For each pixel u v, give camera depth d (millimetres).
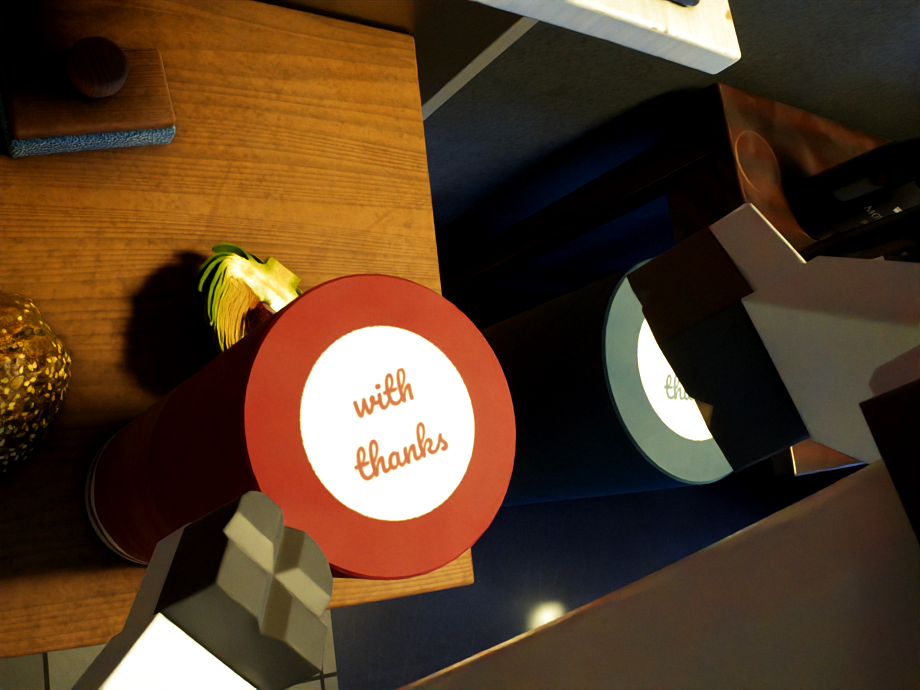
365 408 237
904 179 763
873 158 788
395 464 239
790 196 868
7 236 488
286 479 219
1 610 440
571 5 323
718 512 2093
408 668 1520
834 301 59
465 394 258
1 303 461
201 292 554
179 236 553
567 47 775
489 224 1269
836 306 59
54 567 462
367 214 644
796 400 72
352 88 663
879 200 789
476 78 815
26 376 446
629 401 297
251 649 87
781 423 74
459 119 902
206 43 598
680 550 1986
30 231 497
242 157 594
